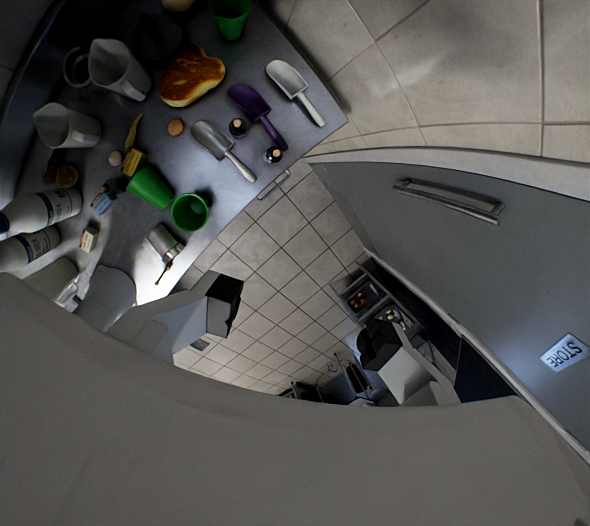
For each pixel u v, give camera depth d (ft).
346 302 5.532
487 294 1.579
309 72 1.118
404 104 0.975
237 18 0.597
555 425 0.959
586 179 0.293
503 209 0.864
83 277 1.388
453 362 4.468
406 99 0.927
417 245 2.545
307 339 7.263
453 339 3.434
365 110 1.352
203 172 1.359
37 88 0.441
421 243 2.390
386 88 0.968
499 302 1.428
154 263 1.601
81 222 1.158
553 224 0.555
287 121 1.316
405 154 1.364
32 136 0.620
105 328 1.140
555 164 0.383
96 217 1.202
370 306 6.080
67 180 0.890
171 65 0.756
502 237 1.007
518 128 0.460
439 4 0.304
